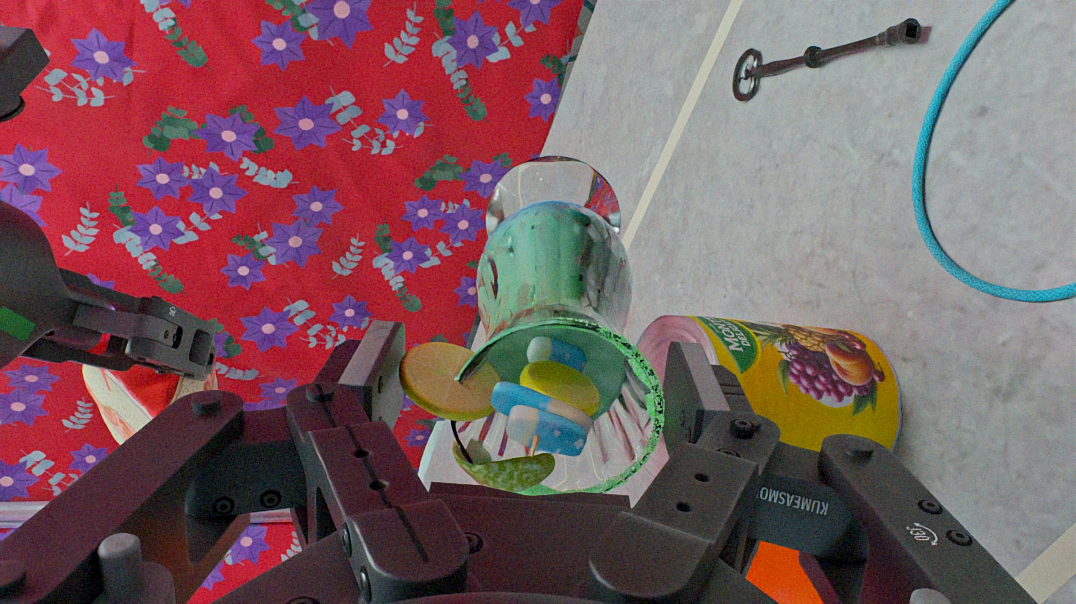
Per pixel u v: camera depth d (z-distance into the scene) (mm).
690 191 544
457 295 882
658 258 573
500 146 763
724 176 511
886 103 398
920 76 380
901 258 381
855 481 133
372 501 110
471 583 104
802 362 357
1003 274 334
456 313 894
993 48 347
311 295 825
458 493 126
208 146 705
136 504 114
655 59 600
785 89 466
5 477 865
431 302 876
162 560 122
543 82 740
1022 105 333
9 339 303
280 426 147
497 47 712
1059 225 314
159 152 698
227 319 814
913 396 369
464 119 735
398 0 668
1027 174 328
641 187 603
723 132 516
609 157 652
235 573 926
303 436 135
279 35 650
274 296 813
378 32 673
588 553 113
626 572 96
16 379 798
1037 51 329
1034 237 323
